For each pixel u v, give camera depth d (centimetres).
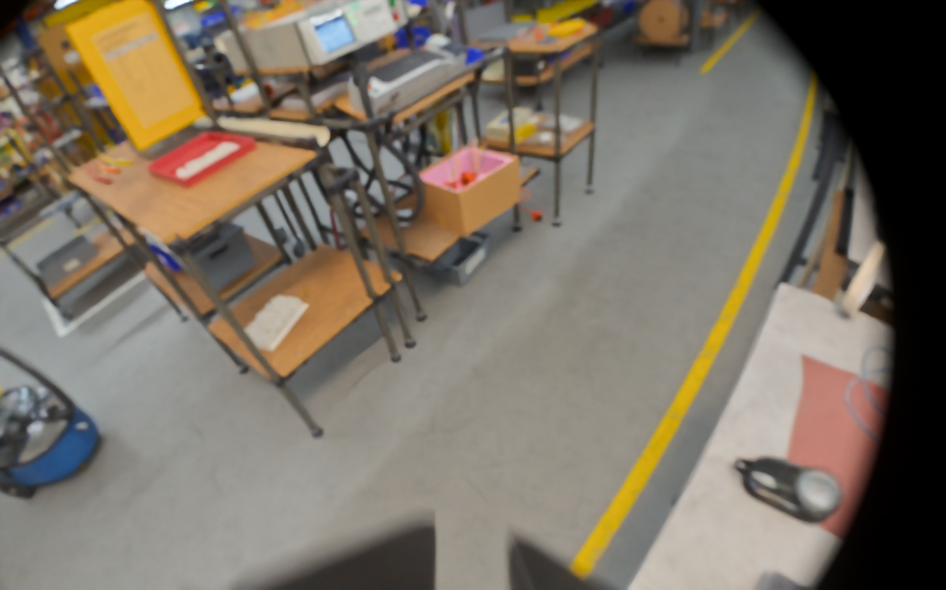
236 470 165.3
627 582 109.7
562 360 165.6
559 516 126.9
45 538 161.2
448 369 175.4
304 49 130.6
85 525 162.0
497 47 164.8
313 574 7.2
